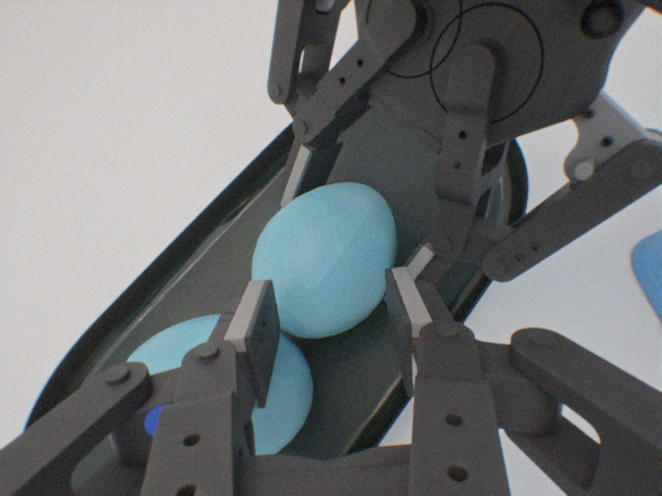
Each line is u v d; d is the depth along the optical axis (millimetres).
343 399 177
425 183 216
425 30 112
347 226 146
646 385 64
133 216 225
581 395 64
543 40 96
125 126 251
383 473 56
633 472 57
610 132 100
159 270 198
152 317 198
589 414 63
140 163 239
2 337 203
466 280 193
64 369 178
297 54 145
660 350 178
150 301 200
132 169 238
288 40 143
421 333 86
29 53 286
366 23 123
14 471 60
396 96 127
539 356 75
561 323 186
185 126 248
